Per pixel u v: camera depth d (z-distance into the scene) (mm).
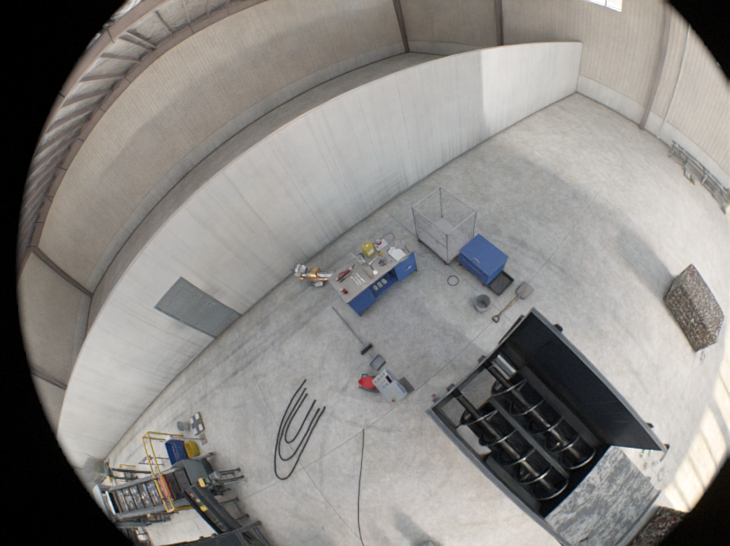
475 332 4443
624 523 989
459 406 3825
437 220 5685
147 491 2037
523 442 2535
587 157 6278
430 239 5085
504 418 2725
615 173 5746
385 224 6161
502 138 7284
